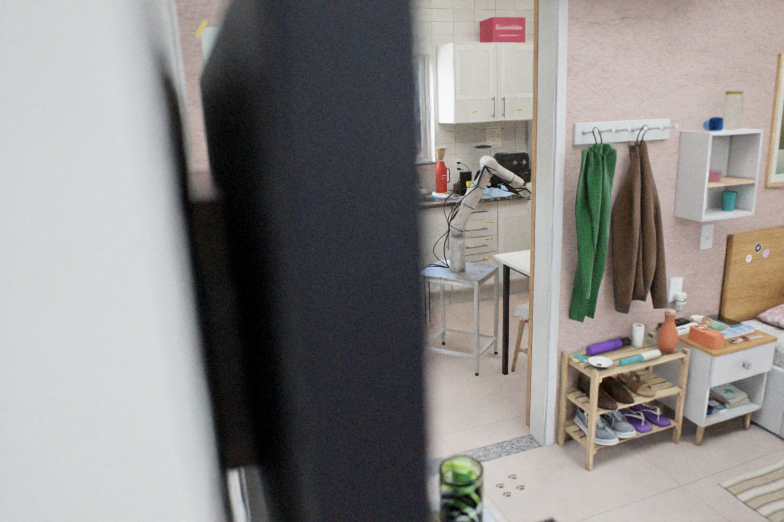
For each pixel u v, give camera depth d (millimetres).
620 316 2740
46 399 113
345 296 166
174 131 328
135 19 116
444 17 4655
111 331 114
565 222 2500
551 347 2629
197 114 1899
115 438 119
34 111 100
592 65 2357
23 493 115
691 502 2321
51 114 101
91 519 122
